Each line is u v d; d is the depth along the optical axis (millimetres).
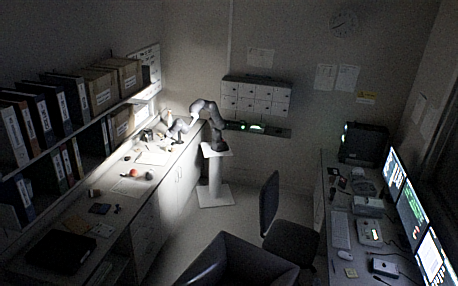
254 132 3642
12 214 1558
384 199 2923
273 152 3982
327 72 3361
